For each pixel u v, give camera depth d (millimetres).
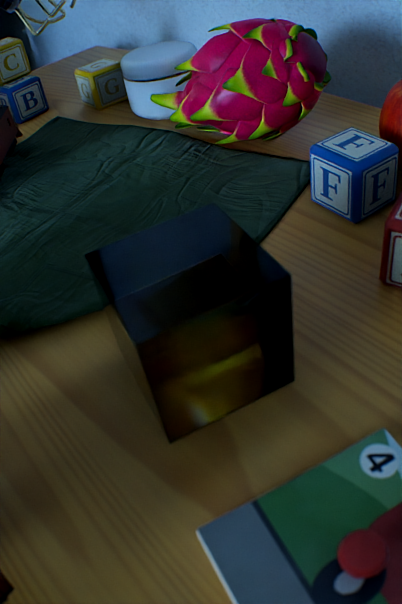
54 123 482
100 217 343
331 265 275
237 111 341
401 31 385
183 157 386
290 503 176
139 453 209
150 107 436
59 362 254
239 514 176
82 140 444
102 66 477
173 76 417
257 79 322
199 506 188
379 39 406
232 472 197
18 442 221
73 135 456
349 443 197
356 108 415
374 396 211
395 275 247
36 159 432
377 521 165
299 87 325
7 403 239
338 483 179
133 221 333
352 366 225
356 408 209
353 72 449
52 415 230
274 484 190
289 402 216
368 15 399
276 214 313
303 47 318
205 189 348
